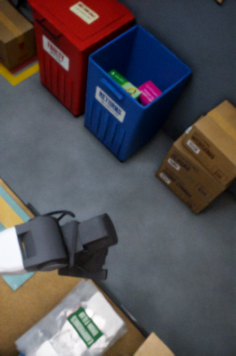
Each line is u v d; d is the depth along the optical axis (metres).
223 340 1.792
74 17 1.675
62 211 0.573
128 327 0.944
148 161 2.143
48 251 0.514
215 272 1.928
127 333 0.938
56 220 0.554
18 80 2.235
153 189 2.072
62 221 1.913
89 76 1.721
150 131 2.001
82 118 2.194
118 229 1.943
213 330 1.805
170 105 1.881
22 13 2.320
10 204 1.026
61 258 0.526
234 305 1.872
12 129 2.090
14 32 2.070
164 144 2.209
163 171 2.005
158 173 2.062
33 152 2.051
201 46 1.604
